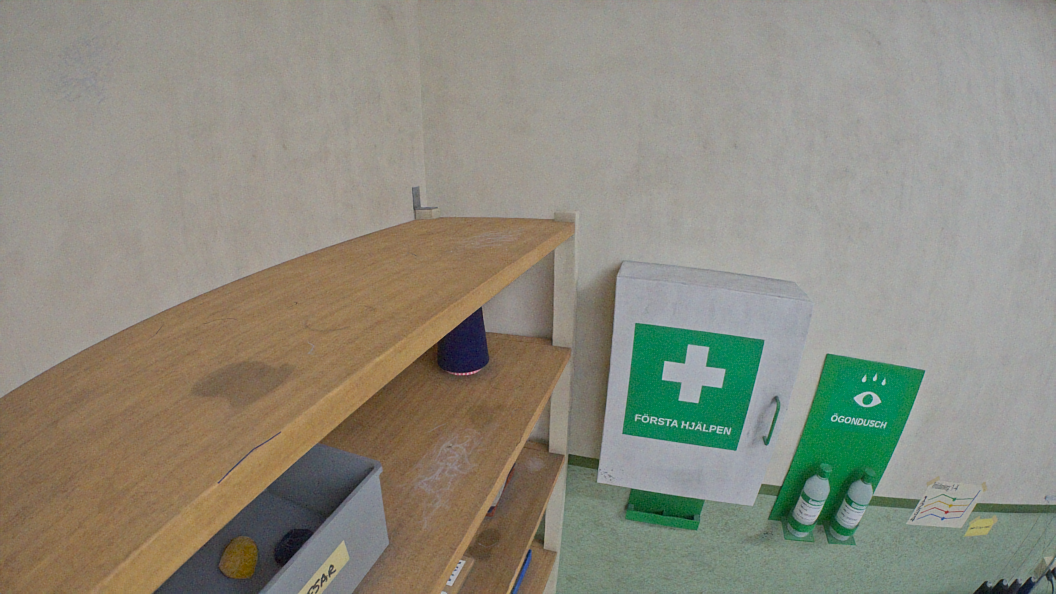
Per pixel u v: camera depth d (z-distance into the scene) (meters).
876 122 0.543
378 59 0.691
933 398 0.687
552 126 0.794
